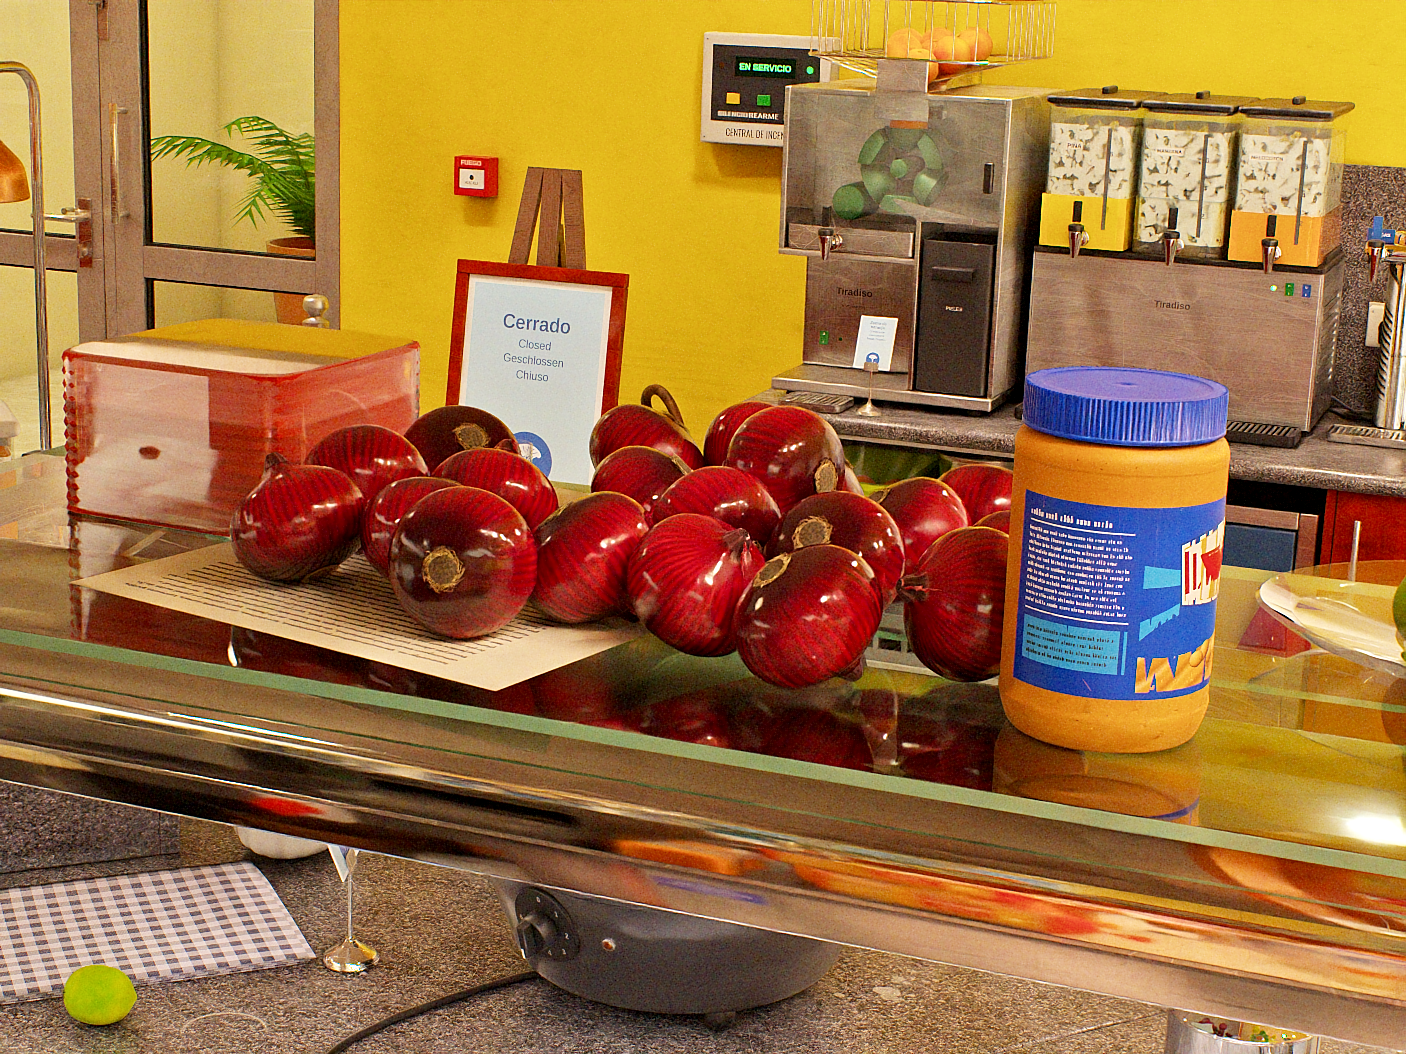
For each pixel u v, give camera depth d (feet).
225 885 7.230
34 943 6.789
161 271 19.618
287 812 3.920
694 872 3.650
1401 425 14.968
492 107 17.828
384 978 6.686
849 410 15.230
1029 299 15.685
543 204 16.459
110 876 7.308
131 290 19.766
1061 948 3.450
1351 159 15.568
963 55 15.213
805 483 4.261
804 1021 6.512
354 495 4.178
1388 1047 3.296
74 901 7.090
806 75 16.637
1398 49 15.312
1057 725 3.488
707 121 16.993
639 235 17.599
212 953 6.749
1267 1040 4.986
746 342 17.459
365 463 4.330
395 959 6.813
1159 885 3.385
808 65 16.615
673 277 17.568
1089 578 3.415
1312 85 15.561
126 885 7.229
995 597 3.682
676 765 3.678
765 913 3.622
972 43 15.450
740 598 3.748
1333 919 3.297
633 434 4.724
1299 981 3.323
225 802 3.964
